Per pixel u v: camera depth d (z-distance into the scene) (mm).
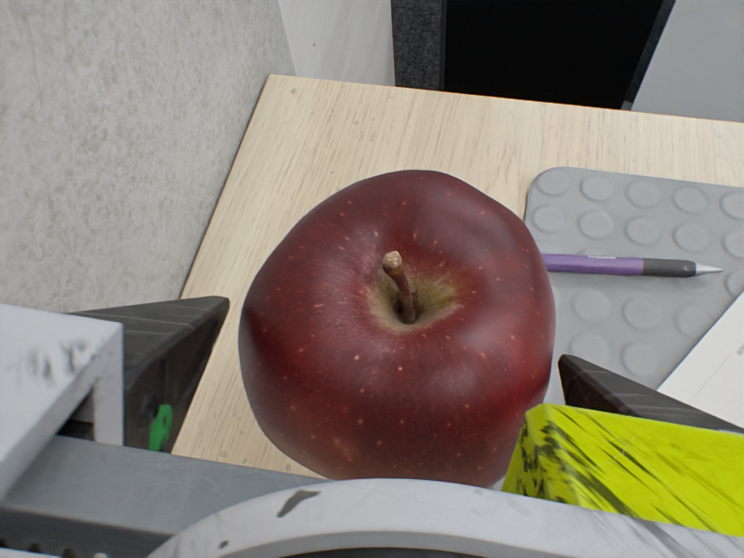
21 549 57
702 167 394
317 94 448
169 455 64
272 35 463
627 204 380
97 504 57
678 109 1274
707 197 378
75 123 263
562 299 353
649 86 1261
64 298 273
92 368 71
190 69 351
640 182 387
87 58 264
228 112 409
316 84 452
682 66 1190
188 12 340
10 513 55
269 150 426
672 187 383
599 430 57
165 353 98
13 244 239
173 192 354
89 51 265
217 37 378
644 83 1261
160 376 100
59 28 245
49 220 256
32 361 68
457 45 1221
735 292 347
